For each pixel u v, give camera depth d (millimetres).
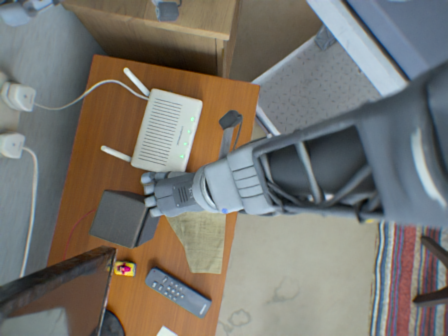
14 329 319
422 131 108
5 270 662
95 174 697
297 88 1166
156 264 681
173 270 680
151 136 669
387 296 1276
